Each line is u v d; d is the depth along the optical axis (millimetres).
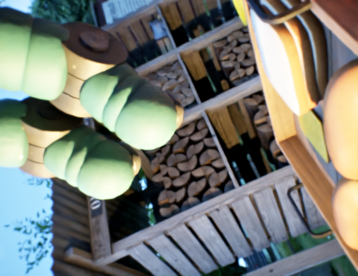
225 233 2336
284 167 2126
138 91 63
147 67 3120
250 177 2998
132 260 2707
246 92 2603
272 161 2648
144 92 63
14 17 60
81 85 65
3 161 70
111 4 5065
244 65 2809
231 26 3053
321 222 2568
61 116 72
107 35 70
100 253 2199
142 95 63
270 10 418
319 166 637
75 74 64
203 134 2559
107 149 70
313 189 624
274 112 638
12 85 63
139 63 4143
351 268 5238
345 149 321
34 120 69
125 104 63
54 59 61
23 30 60
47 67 61
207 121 2540
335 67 383
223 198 2144
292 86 409
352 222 433
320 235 582
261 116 2470
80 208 2501
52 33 62
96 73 64
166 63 3137
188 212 2171
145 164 2913
